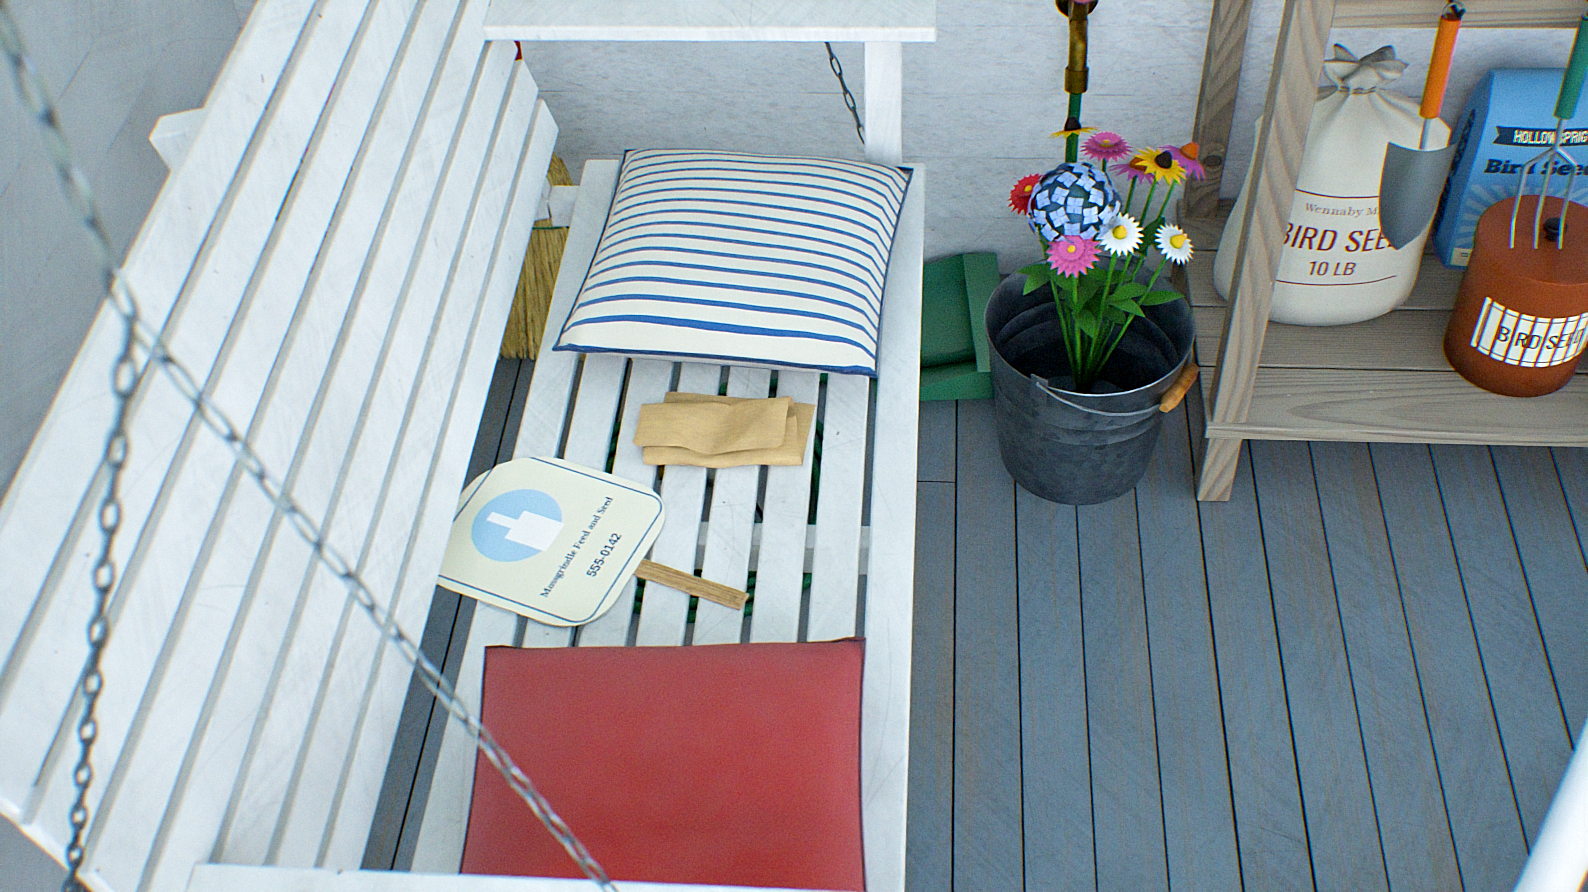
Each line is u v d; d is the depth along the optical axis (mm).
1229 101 2405
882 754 1595
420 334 1750
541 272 2537
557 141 2608
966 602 2289
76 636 1193
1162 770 2100
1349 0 1812
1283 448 2451
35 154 1945
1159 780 2090
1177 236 2107
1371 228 2246
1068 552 2339
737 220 1965
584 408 1921
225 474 1391
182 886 1258
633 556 1766
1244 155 2530
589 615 1716
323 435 1542
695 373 1951
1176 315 2330
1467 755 2095
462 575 1759
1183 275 2641
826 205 1988
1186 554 2328
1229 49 2344
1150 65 2433
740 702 1518
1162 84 2452
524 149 2100
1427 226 2284
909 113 2526
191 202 1407
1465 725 2124
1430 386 2300
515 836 1442
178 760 1276
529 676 1572
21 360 1922
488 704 1583
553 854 1421
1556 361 2229
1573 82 1812
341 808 1474
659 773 1467
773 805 1452
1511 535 2324
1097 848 2031
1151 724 2145
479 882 1255
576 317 1927
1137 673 2199
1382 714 2140
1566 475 2393
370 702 1548
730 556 1765
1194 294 2444
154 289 1341
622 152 2612
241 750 1352
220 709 1335
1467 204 2368
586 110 2566
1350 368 2334
